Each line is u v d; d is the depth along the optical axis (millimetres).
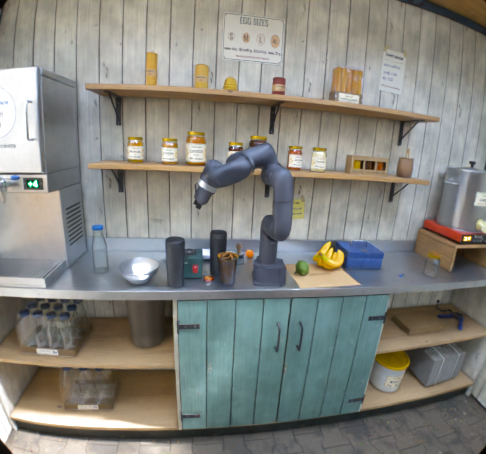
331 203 1538
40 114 931
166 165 1184
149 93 1154
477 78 1463
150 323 1270
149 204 1399
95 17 1139
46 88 950
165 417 1353
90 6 1121
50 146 1015
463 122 1524
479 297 1629
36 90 895
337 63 1344
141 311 1227
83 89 1214
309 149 1441
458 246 1373
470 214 1375
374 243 1636
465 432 1353
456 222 1424
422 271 1404
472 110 1512
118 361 1216
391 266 1451
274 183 1006
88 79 1206
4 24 1061
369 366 1348
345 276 1307
